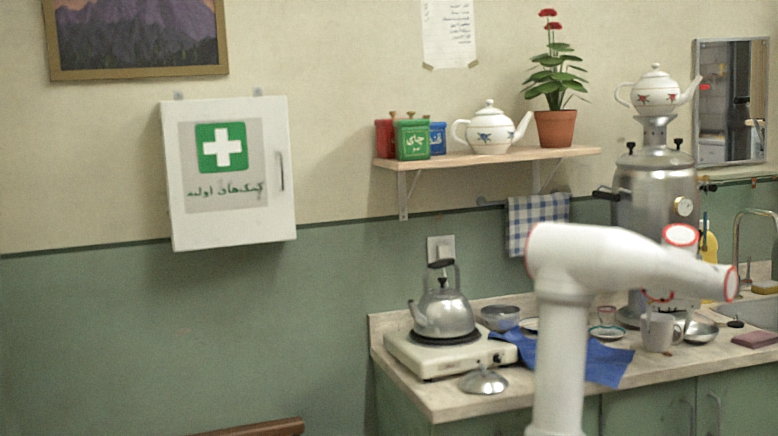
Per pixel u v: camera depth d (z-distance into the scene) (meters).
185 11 1.896
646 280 1.358
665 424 1.944
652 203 2.071
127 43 1.867
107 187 1.915
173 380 2.031
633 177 2.098
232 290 2.045
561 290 1.410
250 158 1.873
